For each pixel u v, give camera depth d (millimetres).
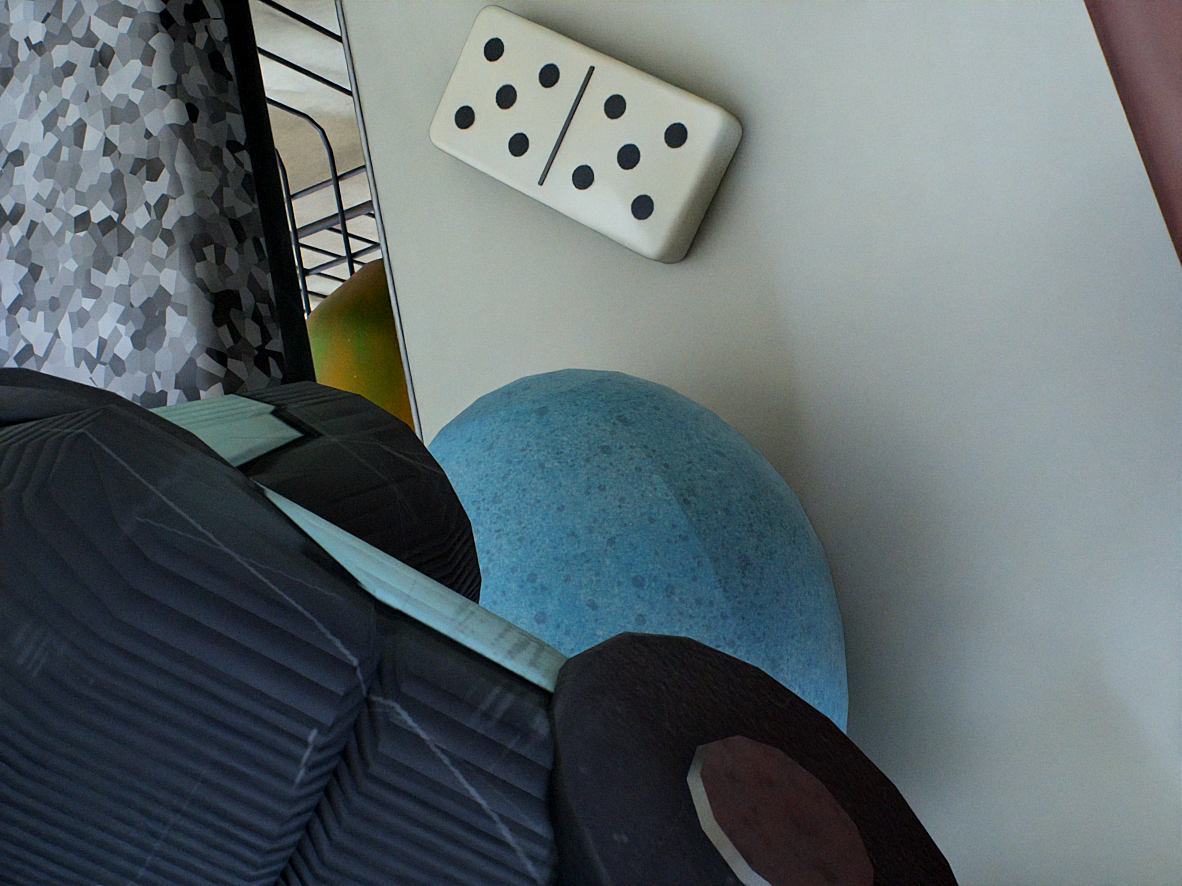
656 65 212
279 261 259
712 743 56
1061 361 183
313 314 461
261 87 267
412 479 87
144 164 234
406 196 234
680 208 201
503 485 158
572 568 152
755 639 155
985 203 189
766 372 203
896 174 194
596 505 155
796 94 202
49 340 244
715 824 52
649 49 213
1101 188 182
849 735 195
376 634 51
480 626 56
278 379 239
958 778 188
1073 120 184
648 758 53
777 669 157
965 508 189
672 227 202
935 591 190
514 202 224
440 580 86
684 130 201
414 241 233
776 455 202
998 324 187
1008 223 187
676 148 201
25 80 248
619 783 51
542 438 160
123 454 50
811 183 200
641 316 212
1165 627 177
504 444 161
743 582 156
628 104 205
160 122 233
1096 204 182
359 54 239
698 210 204
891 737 193
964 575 189
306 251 829
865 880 55
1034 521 184
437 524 87
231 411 85
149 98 234
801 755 60
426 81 232
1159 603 177
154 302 232
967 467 189
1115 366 180
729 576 155
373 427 90
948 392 190
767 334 203
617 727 54
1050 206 185
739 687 62
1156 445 178
